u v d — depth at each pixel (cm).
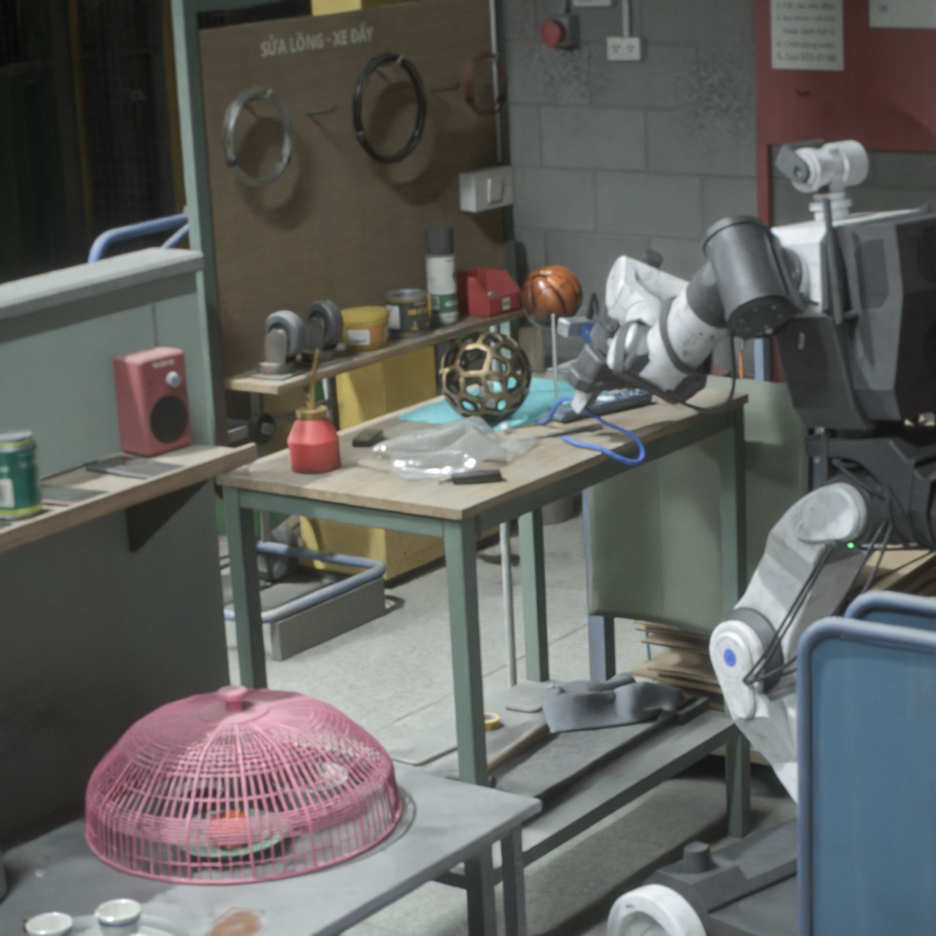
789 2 693.6
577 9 738.6
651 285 381.1
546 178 764.8
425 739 442.5
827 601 376.6
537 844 395.2
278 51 383.9
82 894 328.9
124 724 371.5
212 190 376.8
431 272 417.3
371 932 421.3
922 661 287.0
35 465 323.8
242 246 384.8
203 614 382.7
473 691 372.6
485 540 647.3
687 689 486.7
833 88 694.5
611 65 737.8
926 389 346.1
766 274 334.8
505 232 442.9
